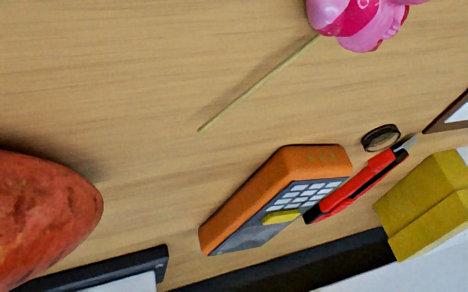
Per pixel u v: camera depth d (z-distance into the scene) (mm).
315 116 310
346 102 309
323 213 477
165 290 563
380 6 195
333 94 293
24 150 227
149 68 209
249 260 588
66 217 203
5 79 184
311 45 219
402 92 328
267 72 246
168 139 267
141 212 341
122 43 190
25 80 188
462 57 315
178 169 304
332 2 187
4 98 192
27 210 184
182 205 357
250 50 225
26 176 193
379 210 560
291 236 561
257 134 302
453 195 449
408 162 476
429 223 480
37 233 186
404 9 207
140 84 216
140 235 379
